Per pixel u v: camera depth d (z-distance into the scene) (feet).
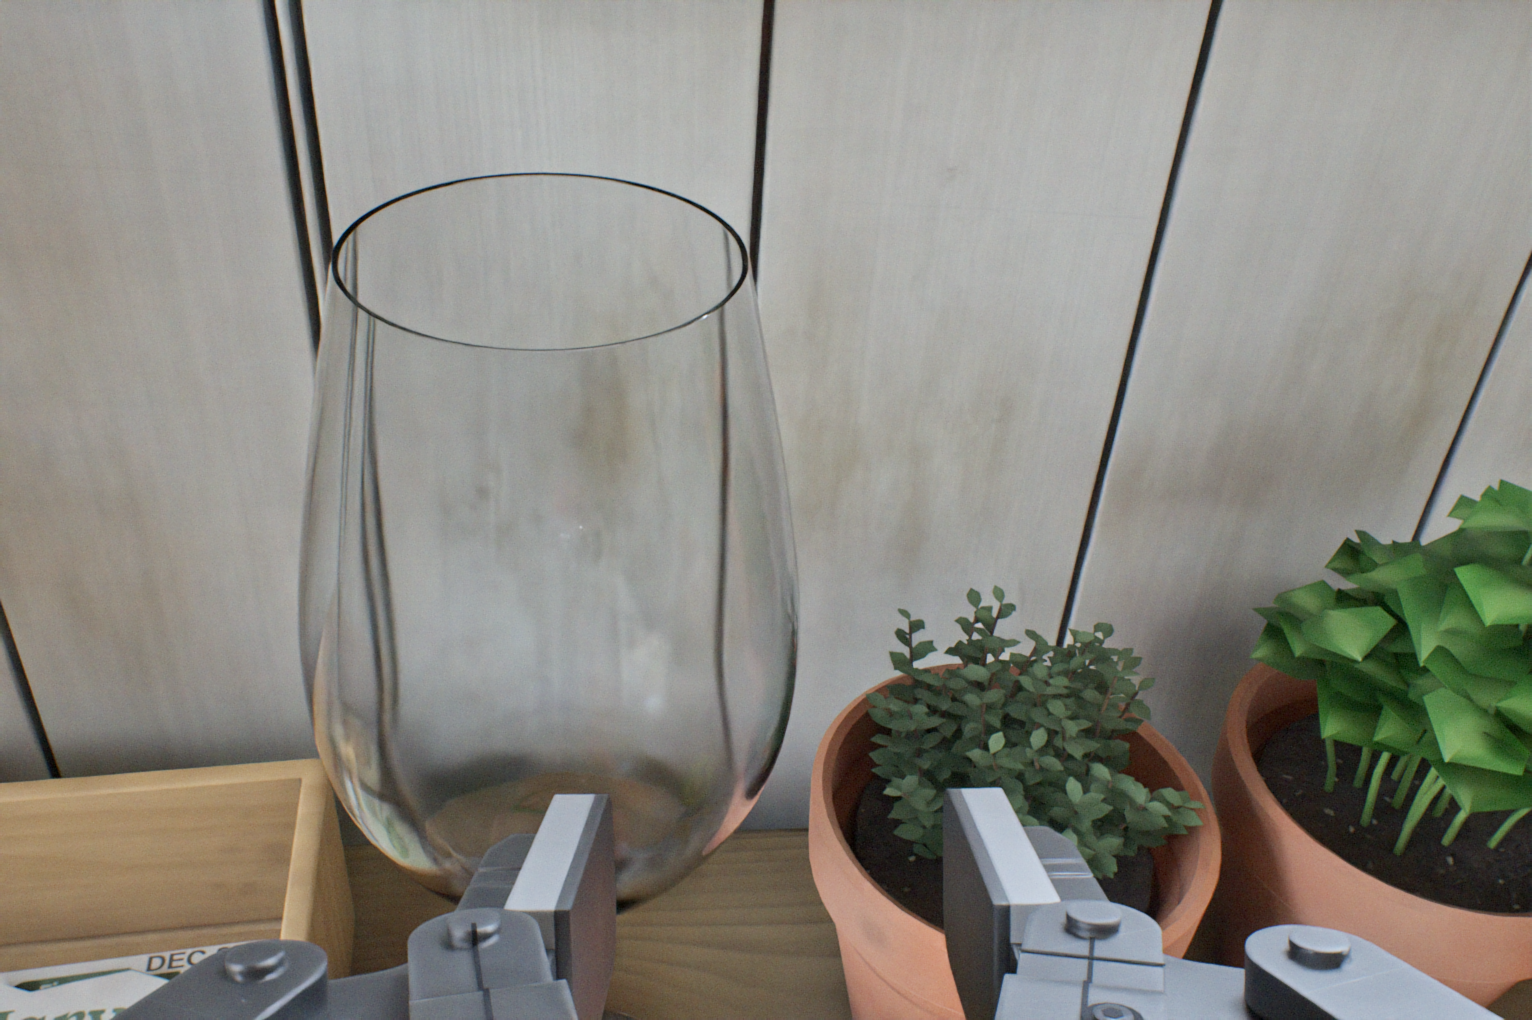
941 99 0.954
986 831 0.495
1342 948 0.379
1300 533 1.214
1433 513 1.216
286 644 1.185
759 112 0.978
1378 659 0.942
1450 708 0.863
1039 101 0.961
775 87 0.939
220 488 1.086
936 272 1.032
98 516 1.091
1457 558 0.978
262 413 1.050
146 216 0.952
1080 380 1.100
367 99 0.918
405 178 0.952
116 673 1.187
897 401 1.096
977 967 0.470
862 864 0.993
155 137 0.920
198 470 1.075
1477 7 0.950
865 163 0.976
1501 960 0.933
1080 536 1.195
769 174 0.975
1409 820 0.987
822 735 1.308
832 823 0.955
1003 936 0.434
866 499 1.150
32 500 1.077
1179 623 1.265
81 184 0.935
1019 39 0.934
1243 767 1.021
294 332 1.013
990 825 0.501
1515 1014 1.173
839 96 0.946
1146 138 0.984
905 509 1.159
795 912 1.225
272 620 1.168
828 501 1.147
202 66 0.896
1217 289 1.062
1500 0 0.948
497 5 0.891
